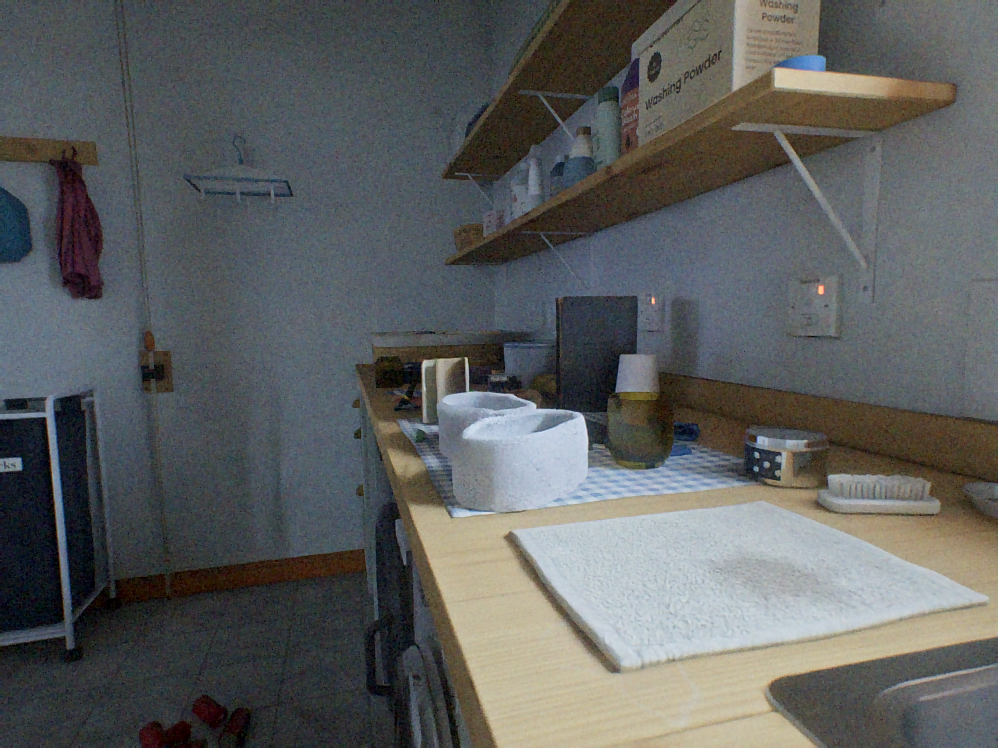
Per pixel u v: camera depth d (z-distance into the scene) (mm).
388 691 1109
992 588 386
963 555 437
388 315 2448
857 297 782
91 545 2117
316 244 2348
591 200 1129
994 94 618
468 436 556
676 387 1170
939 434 665
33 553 1863
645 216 1298
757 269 962
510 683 292
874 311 759
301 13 2258
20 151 2057
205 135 2211
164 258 2213
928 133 684
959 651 312
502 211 1996
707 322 1097
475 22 2430
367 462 2035
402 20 2355
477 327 2552
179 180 2203
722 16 740
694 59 798
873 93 623
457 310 2522
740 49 724
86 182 2128
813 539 459
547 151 1868
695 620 336
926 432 679
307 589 2348
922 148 692
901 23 712
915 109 666
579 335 1073
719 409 1041
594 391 1082
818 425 828
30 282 2113
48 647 1987
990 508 507
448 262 2332
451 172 2282
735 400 998
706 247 1091
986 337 625
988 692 286
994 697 287
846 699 274
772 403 913
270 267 2311
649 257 1289
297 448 2402
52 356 2151
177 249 2222
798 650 317
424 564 460
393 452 800
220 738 1479
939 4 669
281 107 2269
